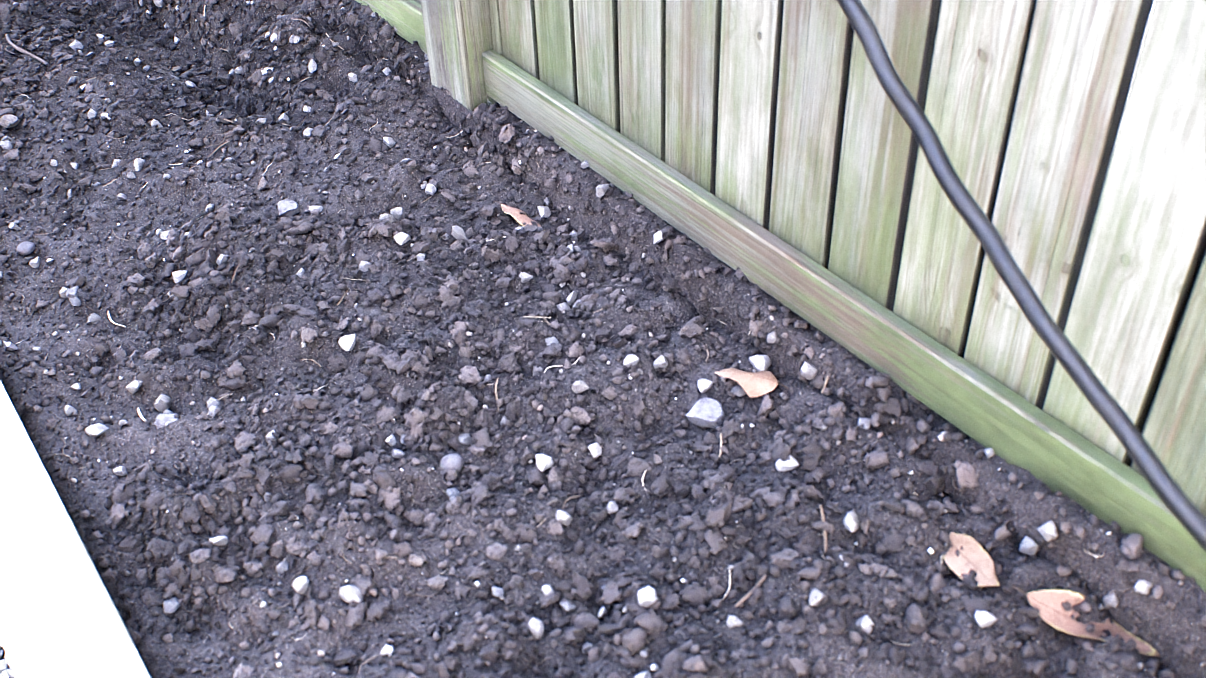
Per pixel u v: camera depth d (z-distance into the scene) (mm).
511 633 1071
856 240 1205
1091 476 1039
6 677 1620
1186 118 855
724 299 1355
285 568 1192
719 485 1161
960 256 1096
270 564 1202
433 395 1311
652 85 1397
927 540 1102
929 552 1092
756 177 1300
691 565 1112
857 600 1059
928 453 1161
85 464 1344
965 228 1077
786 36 1171
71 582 1152
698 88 1324
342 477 1274
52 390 1437
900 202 1131
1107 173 929
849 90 1128
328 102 1835
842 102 1148
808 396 1264
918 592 1066
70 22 2234
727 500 1151
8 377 1462
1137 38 869
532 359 1370
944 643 1036
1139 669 985
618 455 1254
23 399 1427
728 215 1341
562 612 1125
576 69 1523
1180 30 833
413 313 1450
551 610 1131
